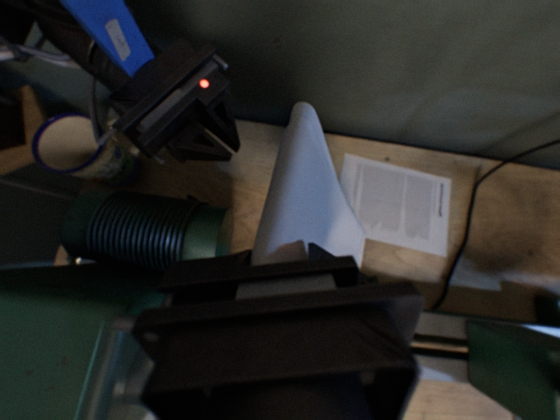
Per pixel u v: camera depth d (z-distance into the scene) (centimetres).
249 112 45.2
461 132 42.3
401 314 7.7
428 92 33.9
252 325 7.3
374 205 42.7
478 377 28.6
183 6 26.1
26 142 38.8
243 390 6.1
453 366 30.5
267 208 13.3
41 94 48.7
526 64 27.4
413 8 23.2
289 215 13.3
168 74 16.5
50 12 13.2
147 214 23.3
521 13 22.3
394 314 7.7
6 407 12.6
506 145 44.4
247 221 40.3
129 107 15.4
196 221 23.9
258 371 6.0
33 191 85.3
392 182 44.0
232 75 35.9
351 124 44.6
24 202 82.7
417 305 7.5
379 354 6.1
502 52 26.4
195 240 23.1
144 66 16.3
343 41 27.8
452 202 44.0
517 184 46.0
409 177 44.5
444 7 22.7
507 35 24.5
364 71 31.7
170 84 16.1
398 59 29.2
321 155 15.9
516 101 33.3
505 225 43.7
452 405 36.1
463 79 30.8
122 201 24.1
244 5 25.1
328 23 25.9
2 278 15.5
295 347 6.5
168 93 16.3
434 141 46.5
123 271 24.4
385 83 33.3
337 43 28.1
